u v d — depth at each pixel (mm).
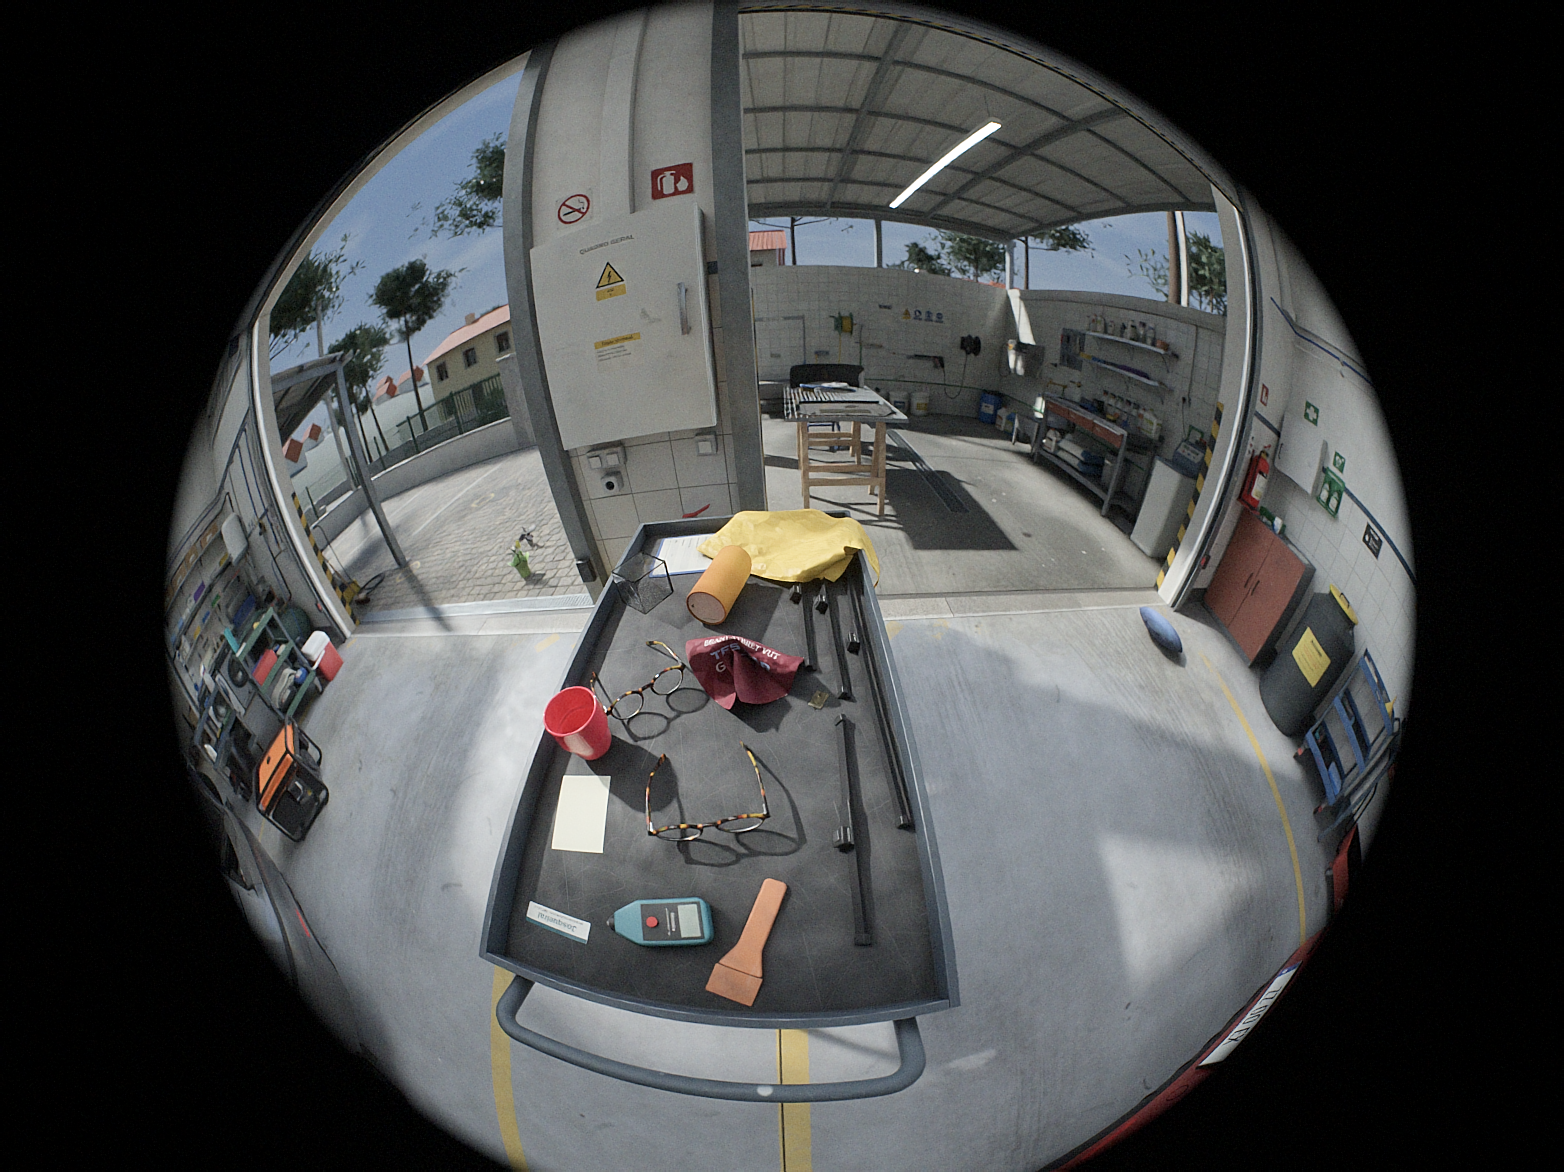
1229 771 948
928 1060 519
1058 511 2929
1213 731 1146
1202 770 1021
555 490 1344
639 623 695
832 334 4902
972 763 1314
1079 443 3320
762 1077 518
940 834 1121
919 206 3278
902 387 5440
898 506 2917
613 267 775
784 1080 510
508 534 3019
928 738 1419
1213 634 1653
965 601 2029
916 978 263
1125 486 3038
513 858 341
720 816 425
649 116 428
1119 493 2847
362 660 1770
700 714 541
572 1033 548
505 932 271
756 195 3184
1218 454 1233
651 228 704
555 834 389
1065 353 3413
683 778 464
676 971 277
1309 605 773
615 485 1373
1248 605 1368
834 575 754
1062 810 1101
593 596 1704
